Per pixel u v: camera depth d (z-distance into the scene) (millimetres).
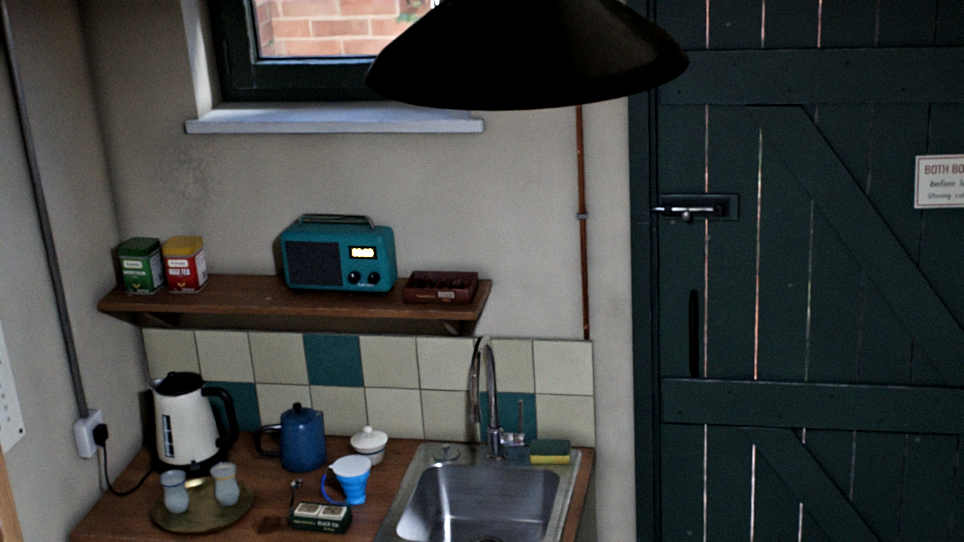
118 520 3070
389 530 2958
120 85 3111
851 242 2980
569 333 3140
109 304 3130
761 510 3321
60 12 2969
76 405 3077
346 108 3113
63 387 3018
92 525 3057
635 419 3183
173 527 3023
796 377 3158
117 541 3011
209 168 3152
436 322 3198
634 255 3016
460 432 3295
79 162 3066
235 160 3130
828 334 3098
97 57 3094
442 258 3126
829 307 3071
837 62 2827
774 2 2822
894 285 3000
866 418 3143
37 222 2894
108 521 3069
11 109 2784
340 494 3115
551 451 3169
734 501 3326
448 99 1225
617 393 3178
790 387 3149
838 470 3234
